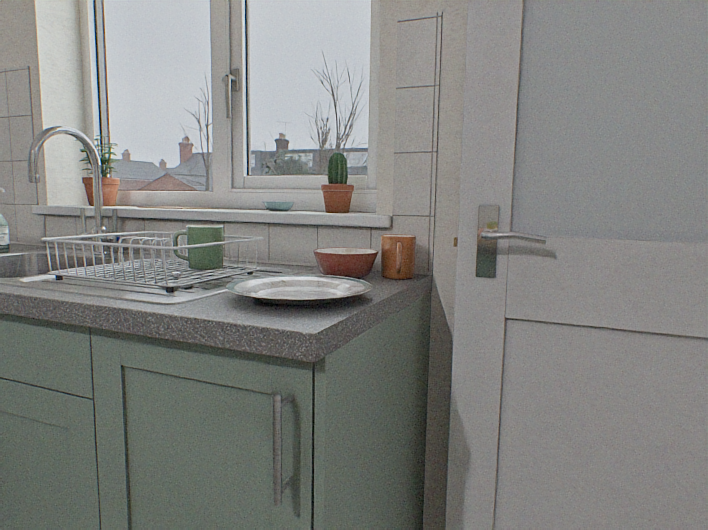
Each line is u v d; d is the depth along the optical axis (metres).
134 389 0.871
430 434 1.279
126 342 0.855
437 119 1.175
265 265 1.323
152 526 0.892
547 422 1.054
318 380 0.715
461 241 1.068
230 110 1.556
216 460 0.817
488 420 1.089
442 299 1.227
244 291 0.861
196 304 0.838
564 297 1.001
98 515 0.934
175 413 0.840
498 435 1.093
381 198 1.258
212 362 0.787
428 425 1.278
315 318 0.754
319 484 0.734
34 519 1.025
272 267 1.287
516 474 1.092
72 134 1.389
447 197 1.194
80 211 1.513
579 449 1.035
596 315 0.981
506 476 1.101
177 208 1.510
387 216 1.228
